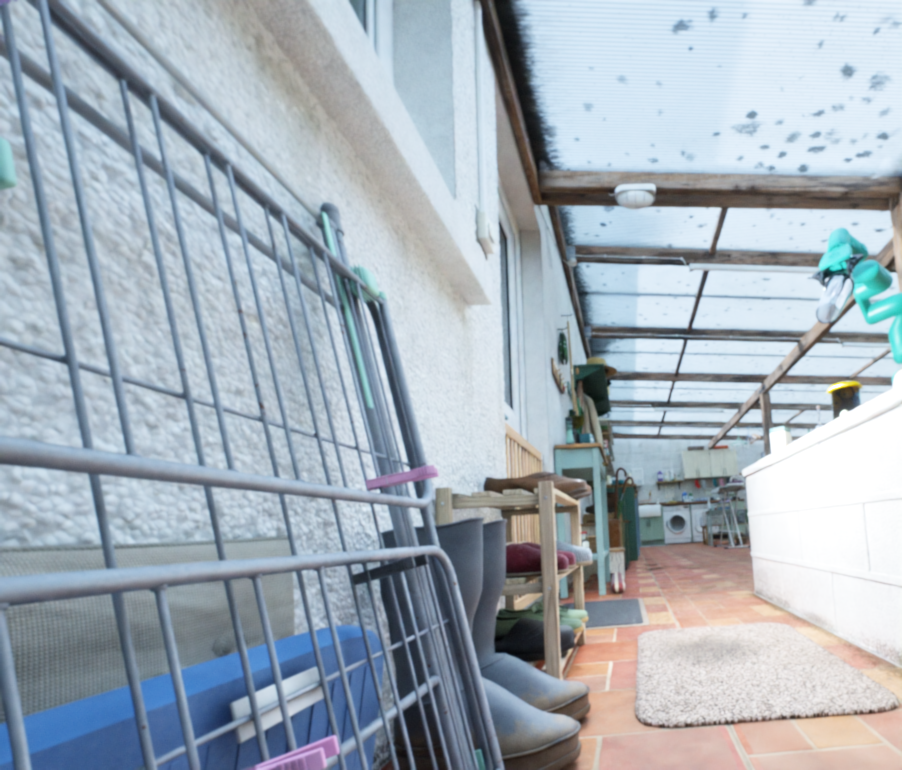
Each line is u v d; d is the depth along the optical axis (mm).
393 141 736
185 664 367
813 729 759
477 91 1465
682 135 2147
